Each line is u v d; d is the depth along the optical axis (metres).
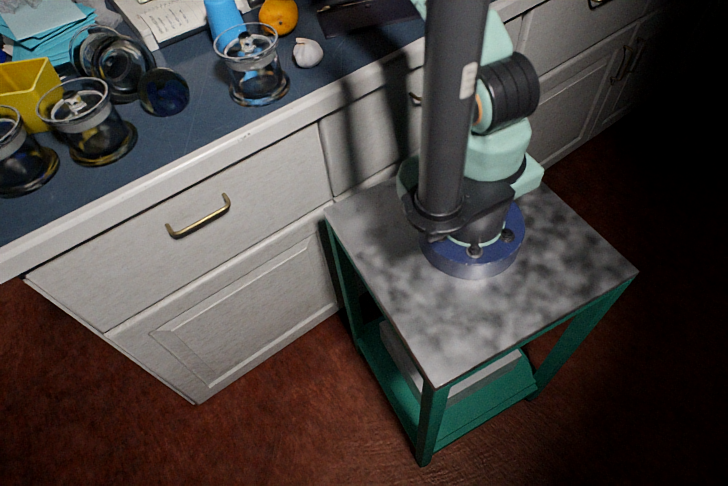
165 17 0.835
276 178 0.822
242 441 1.248
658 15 1.323
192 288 0.882
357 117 0.845
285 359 1.377
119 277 0.753
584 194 1.656
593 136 1.649
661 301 1.388
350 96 0.772
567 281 0.697
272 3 0.802
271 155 0.779
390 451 1.202
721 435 1.161
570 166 1.742
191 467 1.220
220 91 0.764
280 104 0.730
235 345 1.111
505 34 0.502
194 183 0.720
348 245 0.771
